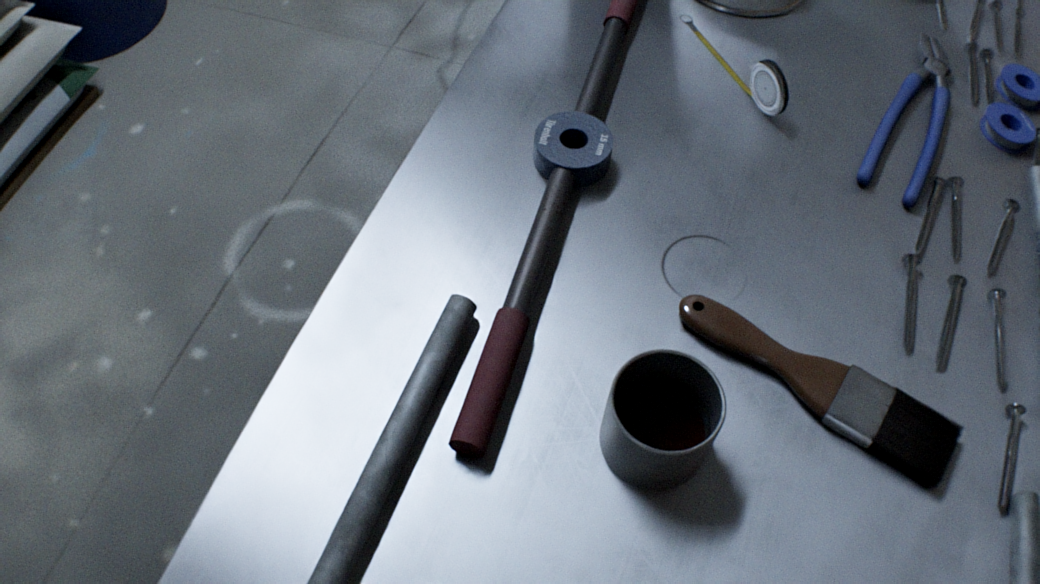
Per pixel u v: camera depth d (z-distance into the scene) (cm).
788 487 54.0
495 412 55.0
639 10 82.2
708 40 79.8
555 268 63.9
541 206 64.8
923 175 68.6
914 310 61.4
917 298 62.9
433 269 63.6
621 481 54.2
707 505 53.3
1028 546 49.1
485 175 69.1
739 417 56.9
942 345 59.5
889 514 52.8
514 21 80.7
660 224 66.5
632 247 65.1
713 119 73.5
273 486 53.5
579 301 62.2
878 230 66.7
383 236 65.3
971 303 62.7
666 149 71.2
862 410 55.4
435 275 63.3
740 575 50.6
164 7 214.9
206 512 52.2
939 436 54.4
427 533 52.0
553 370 58.9
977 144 73.1
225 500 52.8
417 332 60.4
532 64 77.0
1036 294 63.3
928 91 77.0
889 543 51.6
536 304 62.0
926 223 66.1
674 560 51.2
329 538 50.1
